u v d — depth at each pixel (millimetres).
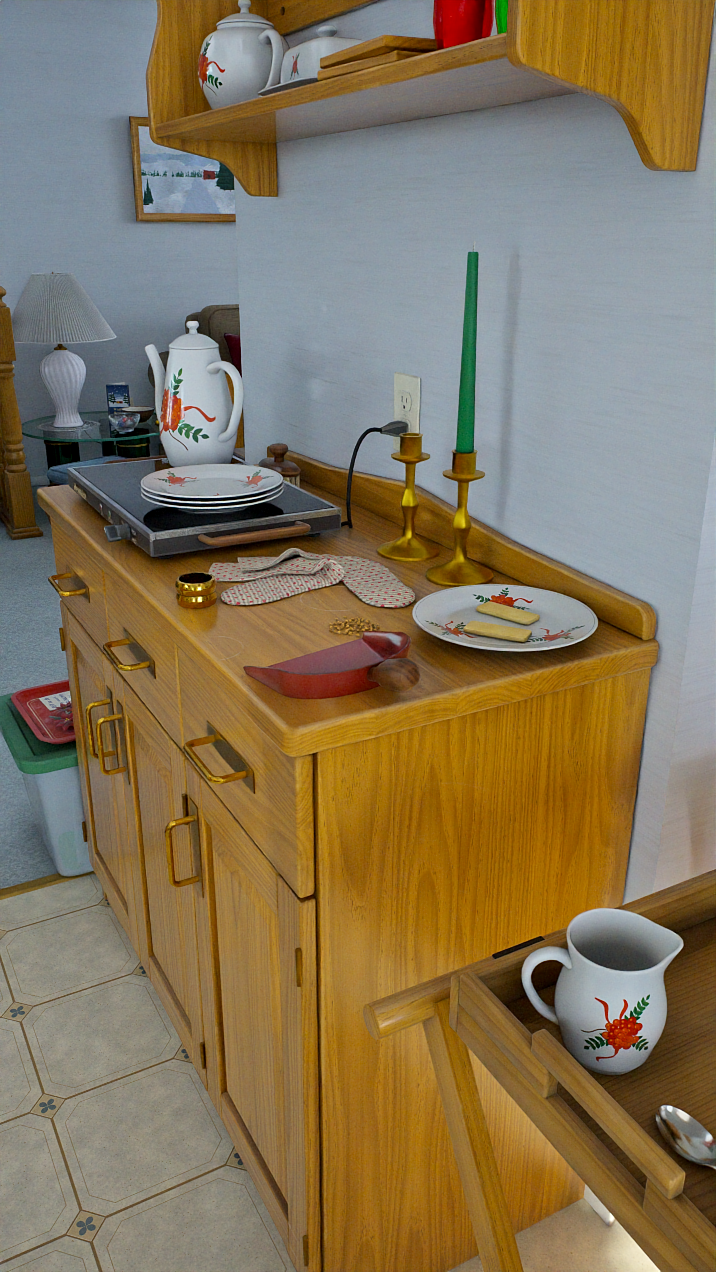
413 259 1380
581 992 673
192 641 1086
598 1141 618
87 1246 1334
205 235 5270
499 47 835
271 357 1846
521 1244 1338
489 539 1301
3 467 4550
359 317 1538
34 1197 1401
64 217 4918
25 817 2305
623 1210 593
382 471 1559
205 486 1443
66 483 4218
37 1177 1430
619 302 1055
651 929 698
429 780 1000
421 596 1212
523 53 814
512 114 1150
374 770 962
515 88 1015
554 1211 1377
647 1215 573
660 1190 558
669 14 867
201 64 1436
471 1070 785
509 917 1128
